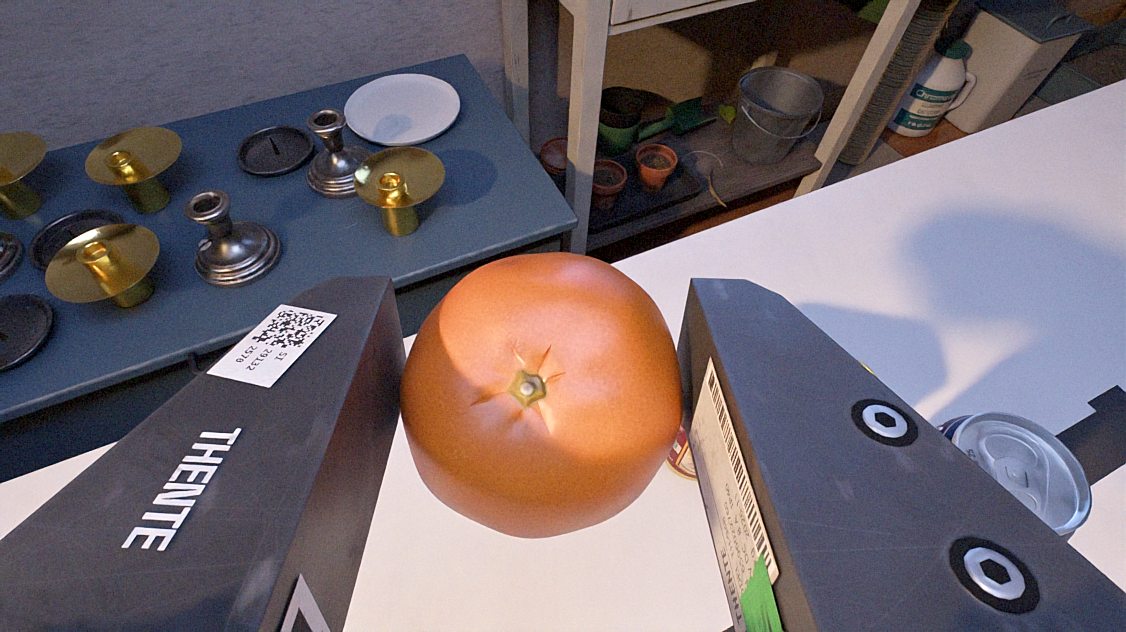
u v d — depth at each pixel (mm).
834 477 70
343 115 760
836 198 497
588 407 89
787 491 68
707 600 310
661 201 1207
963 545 63
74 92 845
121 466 69
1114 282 448
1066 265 457
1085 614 57
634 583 315
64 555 60
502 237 767
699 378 97
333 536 74
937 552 62
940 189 506
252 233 724
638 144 1320
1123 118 574
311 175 805
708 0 804
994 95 1613
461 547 324
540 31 1108
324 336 89
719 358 86
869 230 475
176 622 55
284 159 841
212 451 71
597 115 877
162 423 75
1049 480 232
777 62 1474
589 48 779
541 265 100
